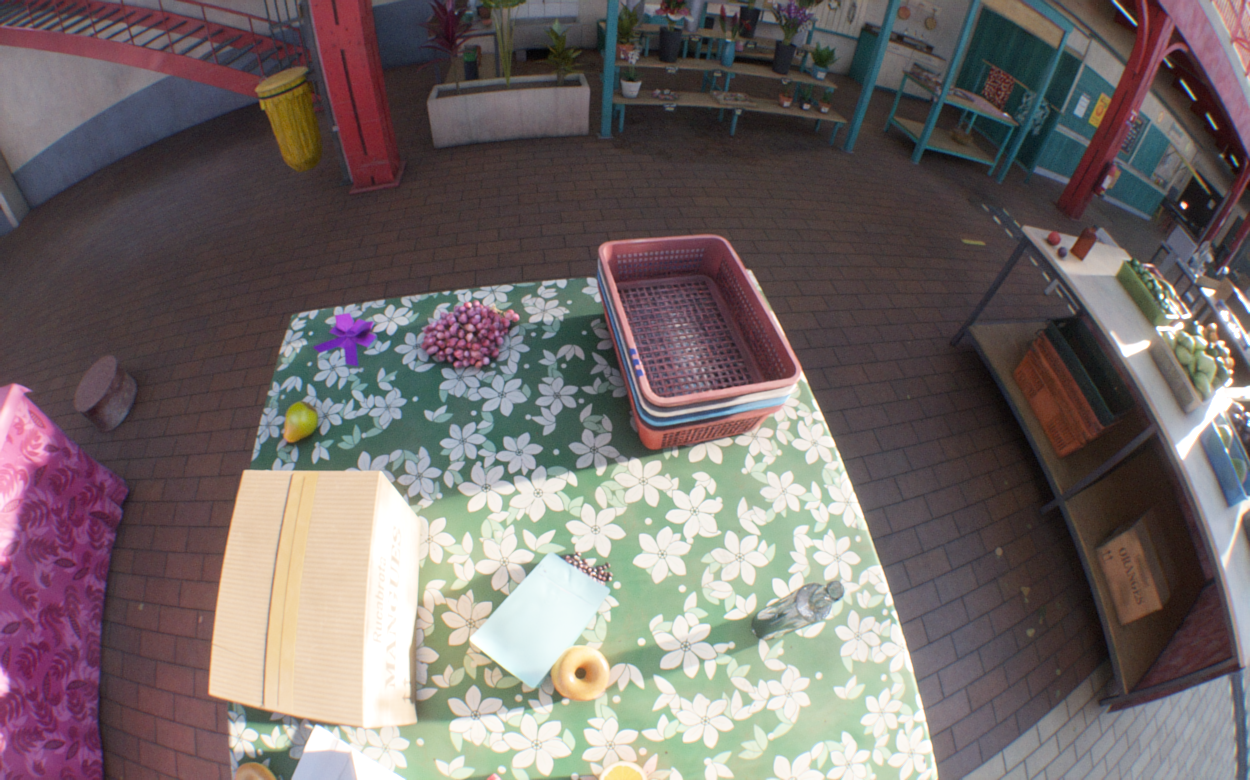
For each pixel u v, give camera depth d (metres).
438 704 0.654
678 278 1.139
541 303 1.199
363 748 0.586
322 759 0.556
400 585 0.682
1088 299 1.380
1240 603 0.502
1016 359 2.072
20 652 0.575
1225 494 0.778
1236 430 0.855
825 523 0.885
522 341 1.121
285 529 0.597
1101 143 3.178
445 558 0.812
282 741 0.560
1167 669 0.874
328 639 0.515
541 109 3.237
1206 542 0.731
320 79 2.351
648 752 0.630
